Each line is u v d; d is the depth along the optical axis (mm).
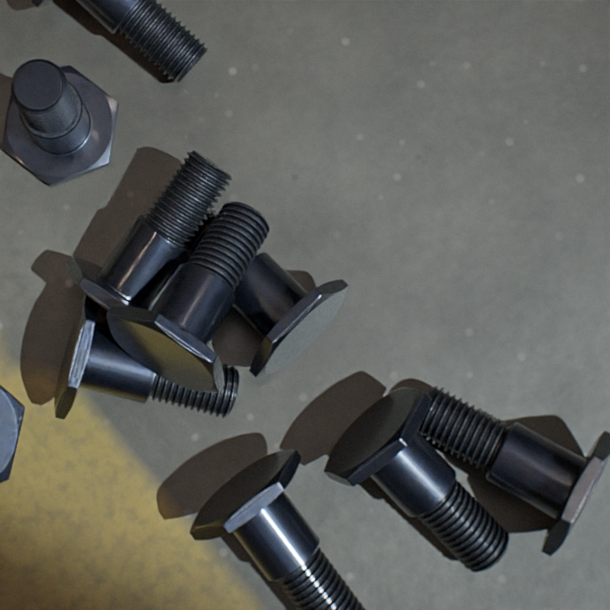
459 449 375
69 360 367
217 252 365
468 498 373
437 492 366
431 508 366
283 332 363
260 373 376
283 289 375
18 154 402
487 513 376
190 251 380
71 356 364
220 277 362
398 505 374
